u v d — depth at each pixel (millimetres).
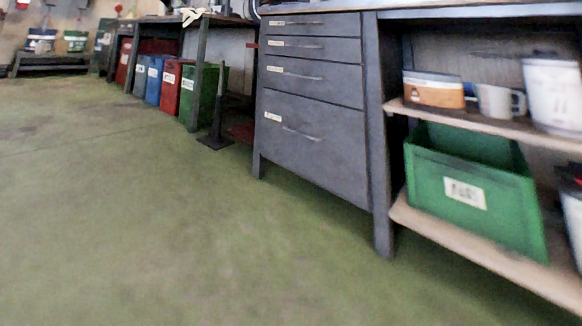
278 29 1037
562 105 530
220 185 907
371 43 774
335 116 788
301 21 963
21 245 605
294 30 977
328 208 817
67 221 690
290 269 586
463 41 1054
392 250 640
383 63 916
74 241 626
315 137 820
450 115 629
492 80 966
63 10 3409
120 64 2642
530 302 543
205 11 1625
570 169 587
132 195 819
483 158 844
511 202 564
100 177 910
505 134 538
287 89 940
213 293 520
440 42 1109
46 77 2728
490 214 582
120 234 657
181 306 491
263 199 842
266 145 952
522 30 909
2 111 1549
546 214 676
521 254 533
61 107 1704
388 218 648
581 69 824
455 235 579
